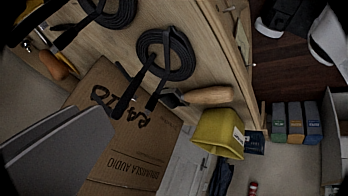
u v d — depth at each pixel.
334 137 0.686
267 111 1.577
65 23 0.179
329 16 0.191
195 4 0.103
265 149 1.422
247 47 0.330
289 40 0.729
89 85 0.216
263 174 1.278
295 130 1.050
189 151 1.039
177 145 0.933
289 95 1.168
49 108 0.398
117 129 0.255
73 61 0.320
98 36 0.189
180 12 0.115
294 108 1.164
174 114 0.389
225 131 0.210
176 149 0.923
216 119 0.238
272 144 1.396
